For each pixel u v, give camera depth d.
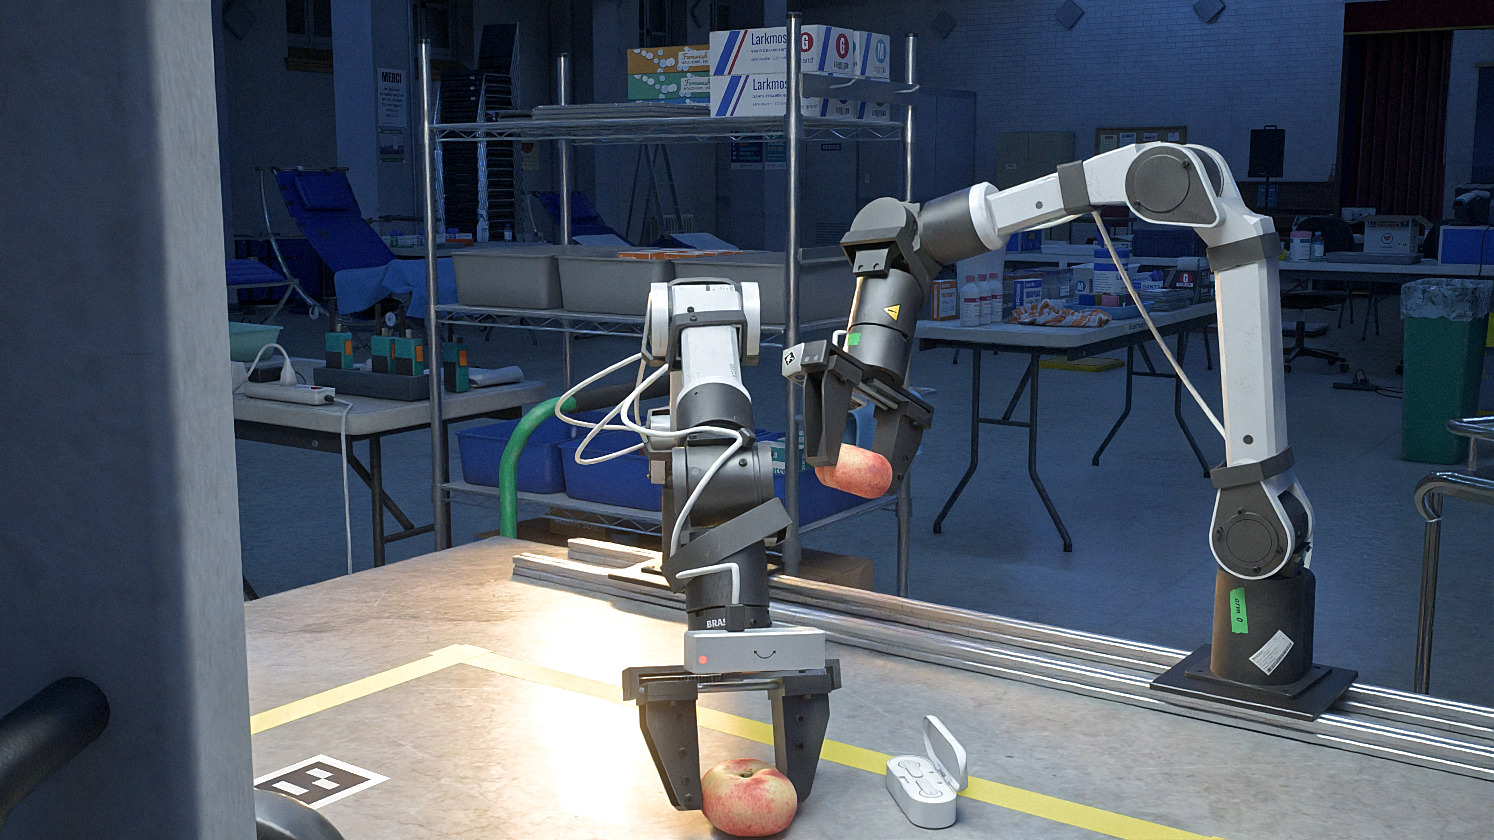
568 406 2.164
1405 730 1.125
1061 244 9.743
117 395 0.205
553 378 9.268
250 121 14.265
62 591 0.210
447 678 1.305
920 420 1.315
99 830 0.215
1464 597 4.440
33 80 0.199
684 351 1.185
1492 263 8.081
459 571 1.659
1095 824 1.010
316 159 14.948
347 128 11.887
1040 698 1.254
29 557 0.209
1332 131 18.189
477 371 3.620
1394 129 15.880
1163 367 9.784
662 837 0.991
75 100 0.199
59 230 0.202
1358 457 6.650
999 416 7.791
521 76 17.267
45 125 0.200
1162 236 9.089
